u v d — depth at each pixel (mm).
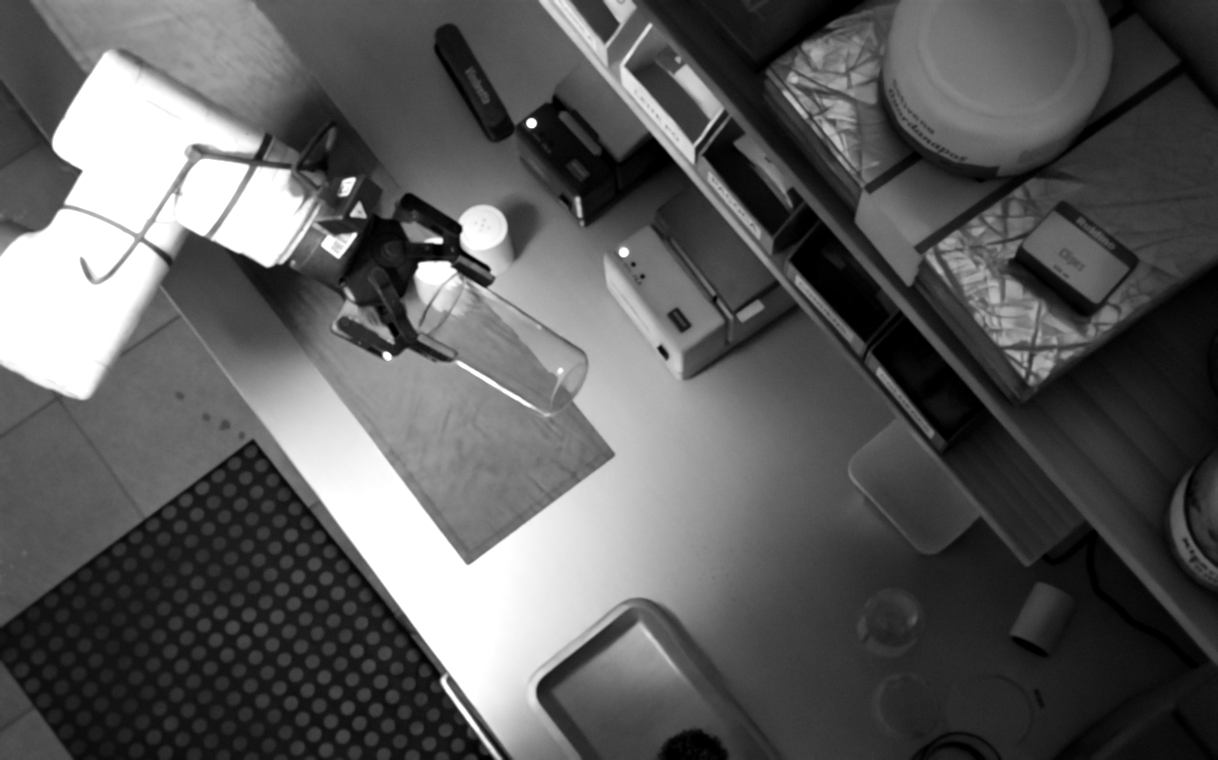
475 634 1858
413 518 1897
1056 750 1812
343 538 2789
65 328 1452
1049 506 1482
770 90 1188
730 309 1830
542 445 1918
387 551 1887
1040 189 1137
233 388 2867
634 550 1882
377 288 1469
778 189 1548
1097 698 1827
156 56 2066
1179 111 1151
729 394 1932
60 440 2846
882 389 1515
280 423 1932
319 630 2741
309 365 1951
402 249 1480
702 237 1845
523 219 1999
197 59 2064
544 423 1925
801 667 1842
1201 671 1504
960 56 1098
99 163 1387
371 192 1377
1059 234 1104
